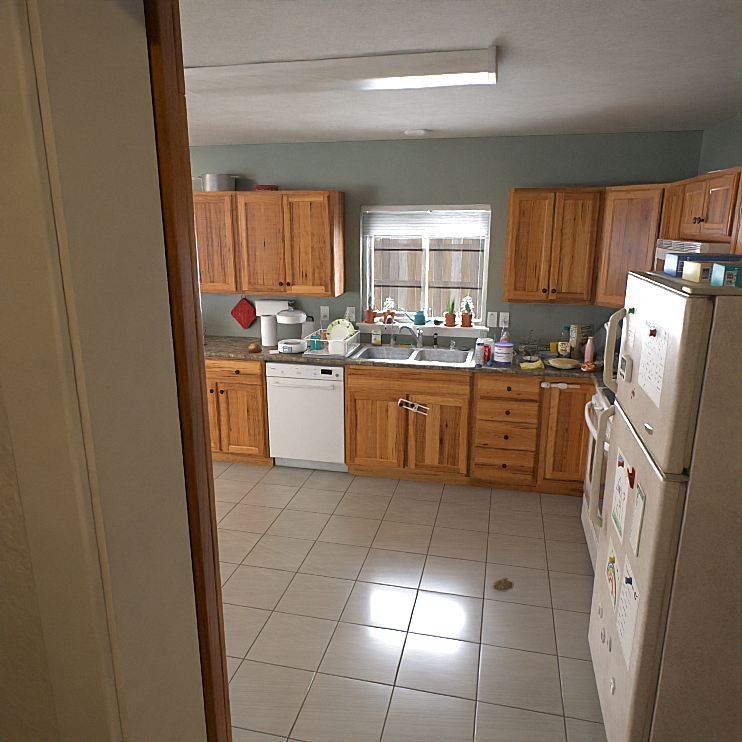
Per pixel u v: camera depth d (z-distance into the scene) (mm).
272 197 4235
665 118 3391
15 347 421
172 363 544
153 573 534
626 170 3961
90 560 458
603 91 2698
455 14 1705
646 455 1711
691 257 1833
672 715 1690
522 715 2251
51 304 406
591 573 3164
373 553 3353
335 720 2228
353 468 4392
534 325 4352
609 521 2186
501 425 3950
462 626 2748
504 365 3931
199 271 4514
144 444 508
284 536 3536
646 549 1643
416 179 4288
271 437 4399
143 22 473
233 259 4427
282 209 4245
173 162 523
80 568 459
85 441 445
